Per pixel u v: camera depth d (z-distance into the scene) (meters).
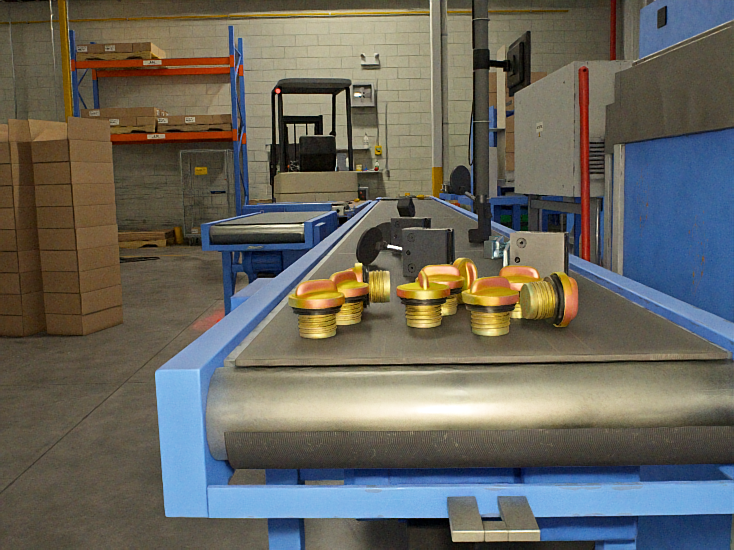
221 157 12.771
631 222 1.647
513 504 0.514
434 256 1.020
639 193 1.596
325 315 0.639
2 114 12.564
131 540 1.994
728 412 0.522
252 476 2.426
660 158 1.481
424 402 0.535
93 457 2.622
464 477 0.782
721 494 0.523
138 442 2.771
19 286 4.771
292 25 12.515
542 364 0.560
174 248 11.542
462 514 0.501
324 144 9.094
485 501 0.530
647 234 1.559
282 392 0.544
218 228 3.137
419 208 3.635
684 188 1.376
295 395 0.541
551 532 0.778
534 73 5.338
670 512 0.526
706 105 1.256
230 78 11.508
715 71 1.220
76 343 4.582
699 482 0.524
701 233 1.313
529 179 3.206
